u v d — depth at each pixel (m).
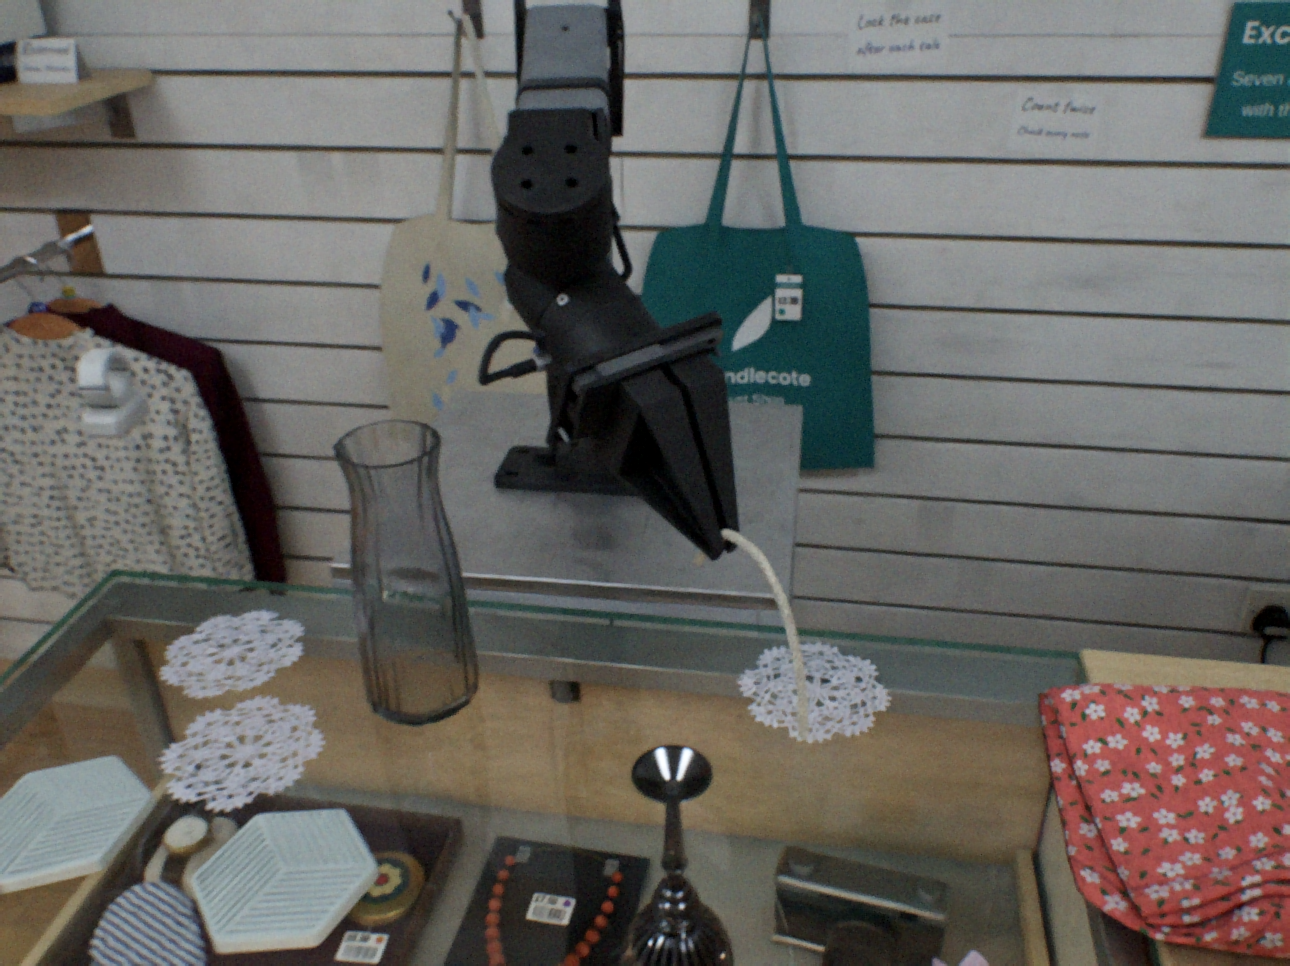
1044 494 1.620
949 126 1.394
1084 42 1.321
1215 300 1.442
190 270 1.681
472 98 1.479
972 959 0.574
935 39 1.347
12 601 2.097
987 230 1.448
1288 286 1.418
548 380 1.005
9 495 1.791
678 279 1.507
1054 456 1.588
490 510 1.062
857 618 1.784
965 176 1.420
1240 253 1.408
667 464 0.613
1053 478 1.605
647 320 0.614
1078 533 1.642
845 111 1.406
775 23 1.369
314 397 1.755
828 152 1.435
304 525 1.886
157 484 1.709
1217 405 1.510
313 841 0.671
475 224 1.527
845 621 1.791
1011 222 1.438
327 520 1.872
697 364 0.597
